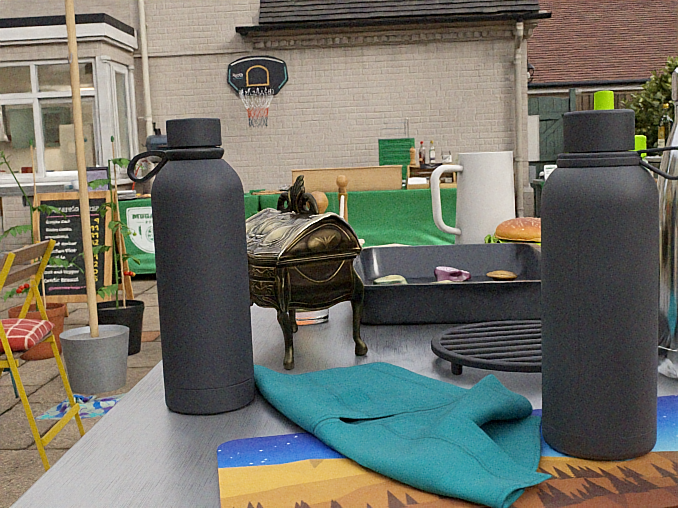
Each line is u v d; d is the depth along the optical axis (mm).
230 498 466
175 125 615
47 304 4750
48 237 5315
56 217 5336
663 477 469
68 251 5291
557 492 455
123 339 3870
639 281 481
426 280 1229
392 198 7232
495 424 565
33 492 490
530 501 445
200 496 475
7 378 4162
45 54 8755
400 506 446
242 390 637
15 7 9832
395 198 7231
